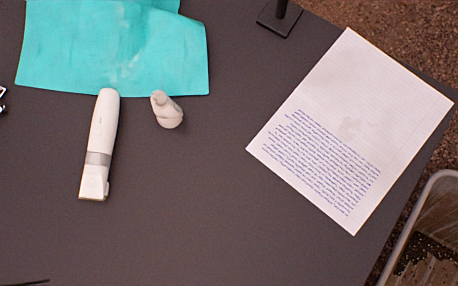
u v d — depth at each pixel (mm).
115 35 658
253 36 714
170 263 633
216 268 631
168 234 643
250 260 633
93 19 653
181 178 662
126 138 677
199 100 690
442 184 954
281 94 691
